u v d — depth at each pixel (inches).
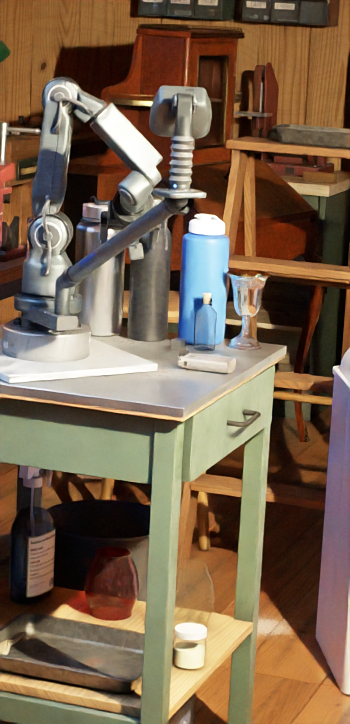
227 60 213.20
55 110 114.91
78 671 116.51
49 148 115.42
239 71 249.39
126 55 254.66
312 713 141.31
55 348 116.62
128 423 110.60
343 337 236.95
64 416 112.02
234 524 190.17
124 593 140.95
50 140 115.31
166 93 103.83
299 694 145.02
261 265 168.32
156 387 113.41
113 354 120.19
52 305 116.65
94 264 110.81
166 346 126.25
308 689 146.15
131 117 209.59
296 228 215.97
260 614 163.23
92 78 257.07
